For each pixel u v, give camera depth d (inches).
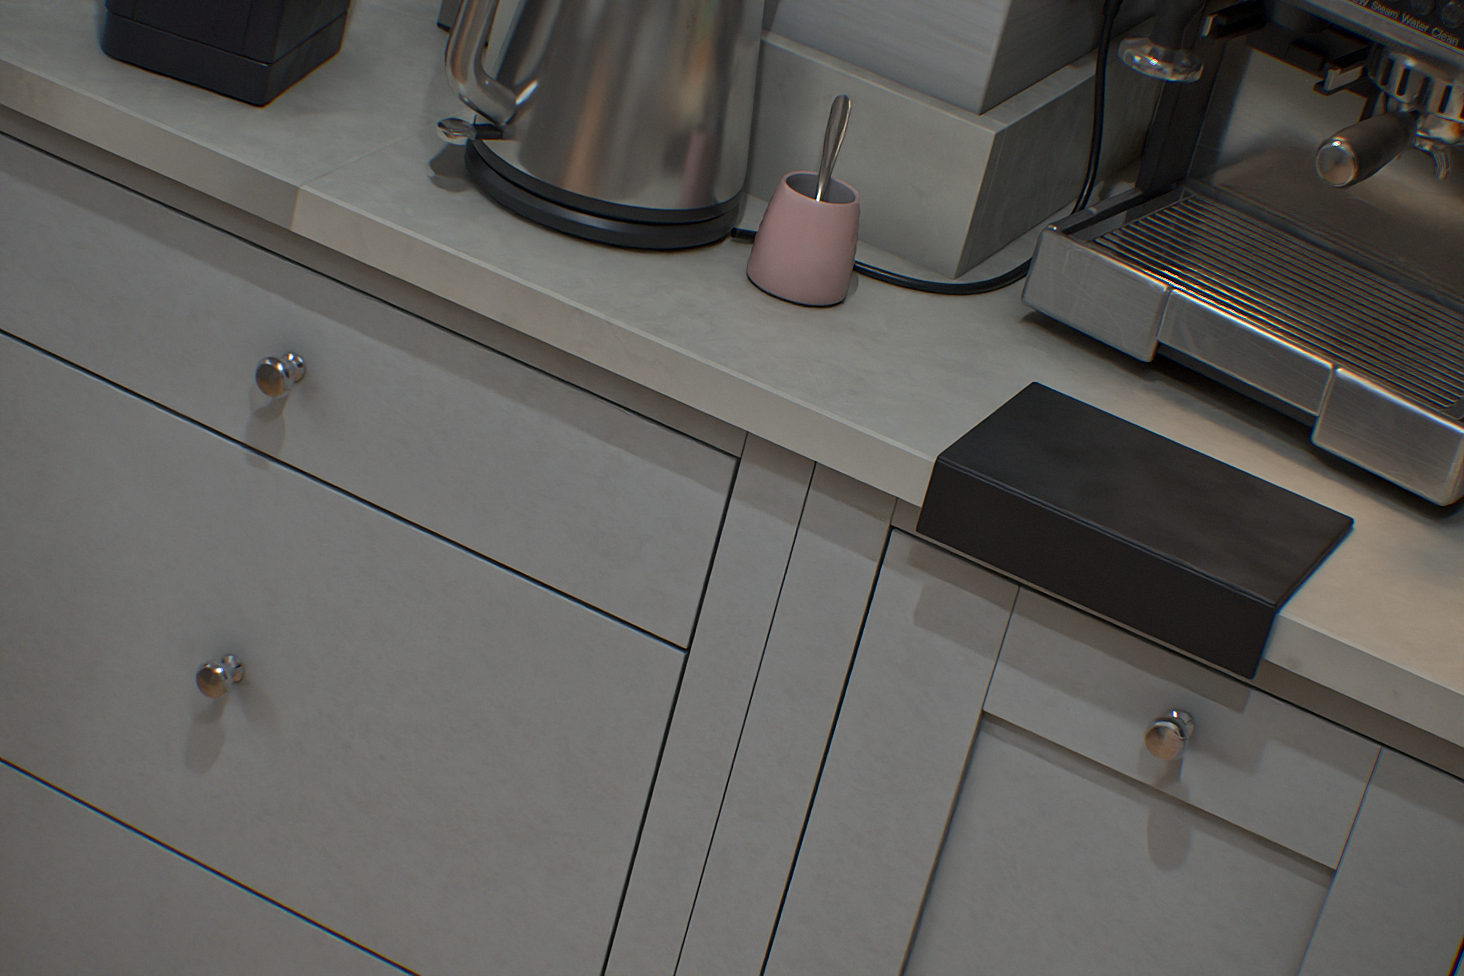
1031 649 82.62
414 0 99.44
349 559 90.14
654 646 86.99
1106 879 83.90
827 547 84.13
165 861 95.73
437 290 85.49
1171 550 79.35
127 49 90.17
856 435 81.80
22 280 92.06
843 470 82.21
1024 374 86.58
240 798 93.95
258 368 88.26
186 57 89.82
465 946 92.18
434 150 90.15
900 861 85.80
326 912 93.84
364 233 85.90
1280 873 81.89
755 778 86.87
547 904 90.66
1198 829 82.47
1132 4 98.71
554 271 85.30
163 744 94.55
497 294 84.80
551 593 87.84
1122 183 100.01
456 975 92.59
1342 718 79.74
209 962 96.13
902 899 86.09
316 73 92.90
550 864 90.25
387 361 87.90
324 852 93.27
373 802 92.08
